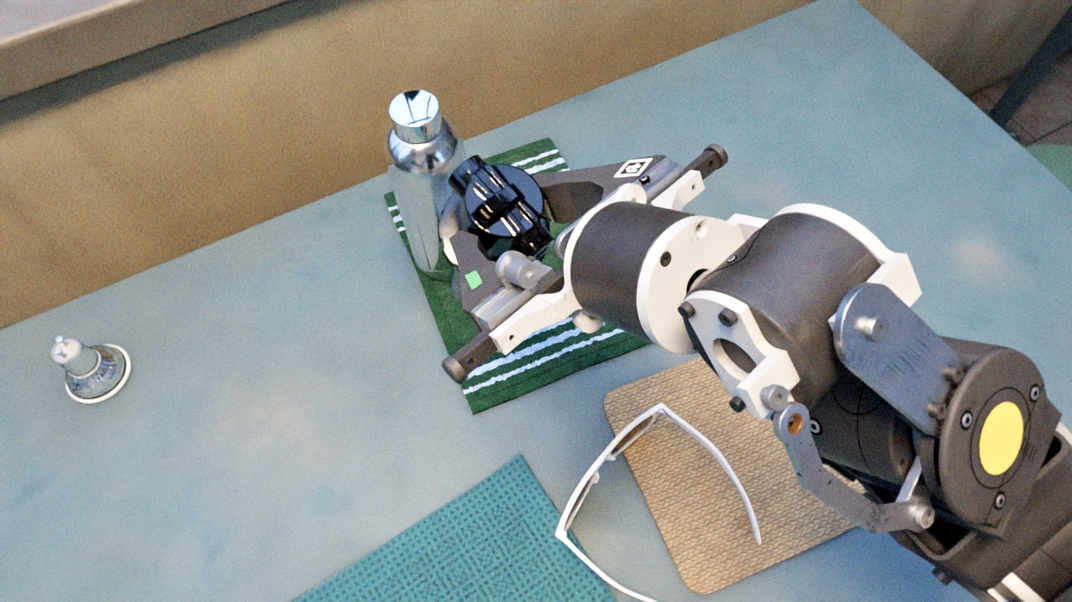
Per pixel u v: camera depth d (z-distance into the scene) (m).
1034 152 1.173
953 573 0.315
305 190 0.954
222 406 0.657
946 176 0.782
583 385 0.664
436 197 0.593
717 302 0.220
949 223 0.751
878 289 0.210
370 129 0.923
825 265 0.220
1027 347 0.678
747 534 0.591
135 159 0.786
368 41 0.813
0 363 0.681
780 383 0.215
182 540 0.597
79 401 0.659
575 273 0.298
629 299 0.270
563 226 0.749
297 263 0.735
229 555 0.591
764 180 0.782
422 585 0.576
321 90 0.835
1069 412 0.645
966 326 0.690
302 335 0.693
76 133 0.726
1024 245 0.736
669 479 0.615
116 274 0.907
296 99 0.828
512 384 0.661
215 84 0.760
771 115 0.830
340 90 0.849
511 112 1.031
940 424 0.232
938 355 0.228
